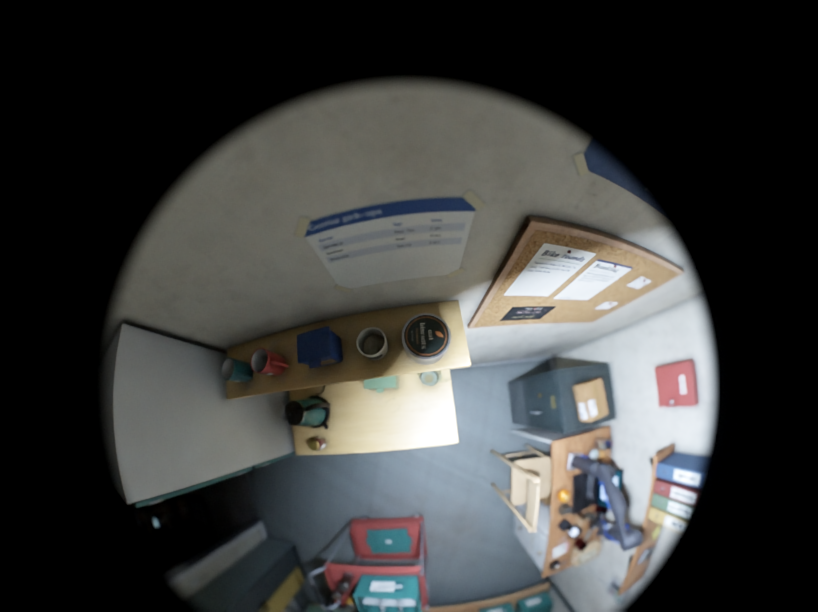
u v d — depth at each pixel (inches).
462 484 71.31
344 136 4.68
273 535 74.44
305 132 3.93
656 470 20.04
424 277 17.82
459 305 22.79
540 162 5.60
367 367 22.89
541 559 42.44
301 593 70.48
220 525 76.95
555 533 40.19
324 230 10.47
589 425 40.08
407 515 71.66
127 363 9.01
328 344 19.59
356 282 17.21
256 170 4.89
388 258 14.52
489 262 15.73
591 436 41.90
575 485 40.55
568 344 50.82
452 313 22.73
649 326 25.87
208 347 22.59
